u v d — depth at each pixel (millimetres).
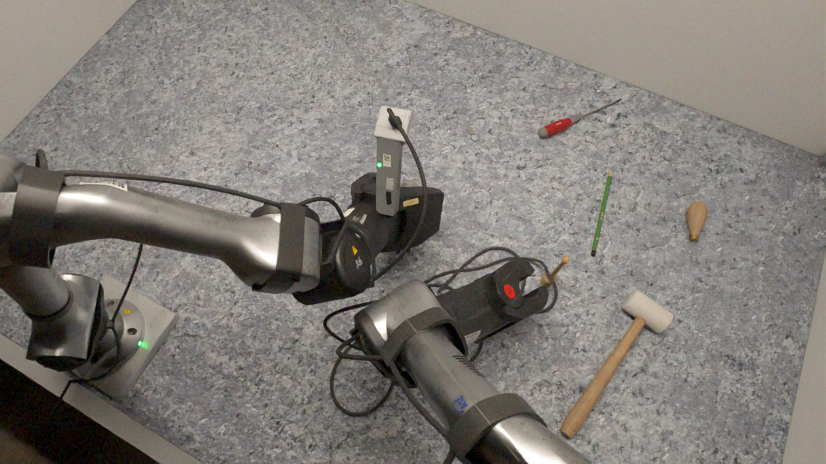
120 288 742
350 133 862
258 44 943
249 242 389
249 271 394
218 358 716
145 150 856
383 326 388
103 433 1434
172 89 906
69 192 311
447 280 745
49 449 1419
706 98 840
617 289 746
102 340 656
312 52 933
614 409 680
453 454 263
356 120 872
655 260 763
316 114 878
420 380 325
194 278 764
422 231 642
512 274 588
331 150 849
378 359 375
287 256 397
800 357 703
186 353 720
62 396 679
